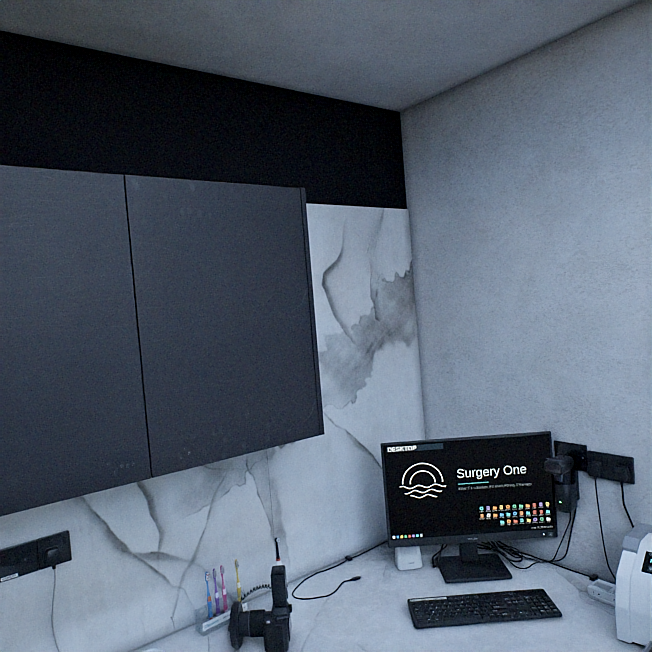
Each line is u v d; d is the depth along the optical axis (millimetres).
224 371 1489
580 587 1833
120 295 1329
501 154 2037
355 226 2239
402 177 2417
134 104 1721
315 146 2137
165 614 1743
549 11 1644
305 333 1650
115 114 1686
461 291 2234
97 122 1654
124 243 1336
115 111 1686
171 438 1398
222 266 1491
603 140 1745
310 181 2120
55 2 1397
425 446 1959
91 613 1611
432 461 1961
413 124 2359
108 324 1311
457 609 1720
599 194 1769
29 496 1205
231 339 1503
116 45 1638
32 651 1518
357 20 1606
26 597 1512
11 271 1192
